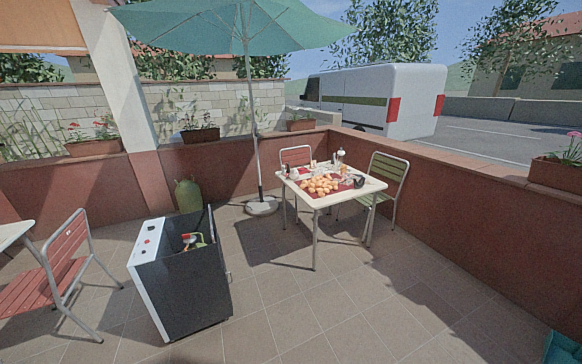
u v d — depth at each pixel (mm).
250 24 2335
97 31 1930
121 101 2190
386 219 2537
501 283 1585
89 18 1880
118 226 2596
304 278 1797
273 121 5567
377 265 1899
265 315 1517
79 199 2396
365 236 2266
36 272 1401
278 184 3404
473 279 1731
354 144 2858
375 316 1483
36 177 2173
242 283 1773
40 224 2339
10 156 3829
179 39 2264
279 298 1635
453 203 1798
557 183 1264
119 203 2577
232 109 5042
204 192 2957
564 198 1204
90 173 2344
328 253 2056
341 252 2062
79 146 2249
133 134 2341
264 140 3019
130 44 5714
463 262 1815
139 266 1039
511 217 1456
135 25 1545
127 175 2496
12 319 1554
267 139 3031
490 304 1533
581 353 1190
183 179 2568
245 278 1819
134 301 1654
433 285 1693
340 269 1872
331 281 1761
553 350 1259
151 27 1695
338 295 1641
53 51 1963
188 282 1193
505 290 1570
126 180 2512
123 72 2109
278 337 1380
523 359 1227
